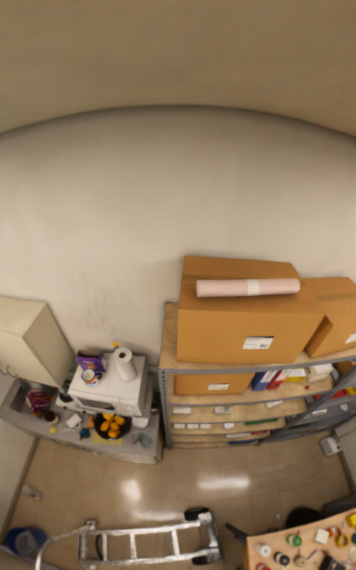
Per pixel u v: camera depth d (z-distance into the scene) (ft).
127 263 3.085
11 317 3.187
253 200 2.477
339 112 1.192
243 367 2.367
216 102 1.678
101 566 2.391
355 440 4.529
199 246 2.885
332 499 3.633
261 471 5.093
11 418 4.163
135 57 0.773
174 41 0.626
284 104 1.397
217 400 3.116
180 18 0.457
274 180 2.307
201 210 2.594
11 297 3.678
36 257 3.080
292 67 0.721
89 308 3.675
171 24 0.496
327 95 0.947
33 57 0.575
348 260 2.877
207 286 1.986
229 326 2.017
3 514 2.805
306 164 2.141
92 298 3.525
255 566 1.619
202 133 2.059
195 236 2.803
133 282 3.282
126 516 3.862
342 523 1.925
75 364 4.938
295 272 2.527
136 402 3.367
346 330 2.087
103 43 0.598
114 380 3.739
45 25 0.387
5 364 3.599
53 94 1.136
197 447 5.894
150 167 2.307
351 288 2.615
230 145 2.117
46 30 0.417
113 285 3.335
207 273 2.480
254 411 3.916
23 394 5.188
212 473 5.221
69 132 2.035
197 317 1.978
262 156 2.155
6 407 4.398
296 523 3.065
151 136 2.096
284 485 4.500
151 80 1.133
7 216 2.656
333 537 1.732
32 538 2.492
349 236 2.635
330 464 4.742
